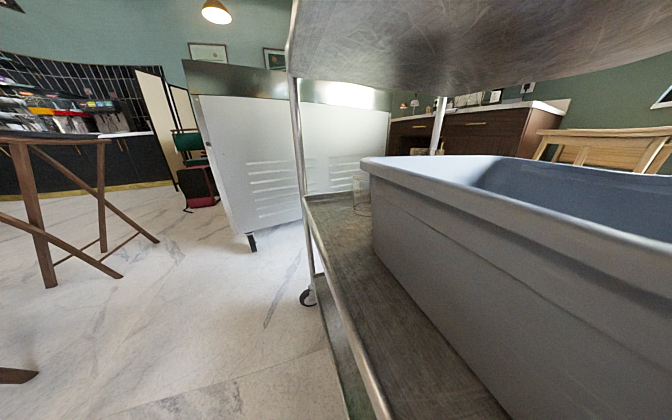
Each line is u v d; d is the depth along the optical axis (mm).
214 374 469
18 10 1790
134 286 757
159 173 2527
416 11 156
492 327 100
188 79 599
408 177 132
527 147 951
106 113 2148
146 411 374
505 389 97
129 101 2431
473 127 1141
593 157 804
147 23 2144
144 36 2190
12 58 1884
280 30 2765
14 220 564
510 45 197
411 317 171
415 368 129
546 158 1093
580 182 237
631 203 191
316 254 1035
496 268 92
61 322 564
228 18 1939
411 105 2098
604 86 787
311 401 425
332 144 1055
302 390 448
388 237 212
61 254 952
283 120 851
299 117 401
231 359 512
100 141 771
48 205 1844
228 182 817
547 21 147
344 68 309
